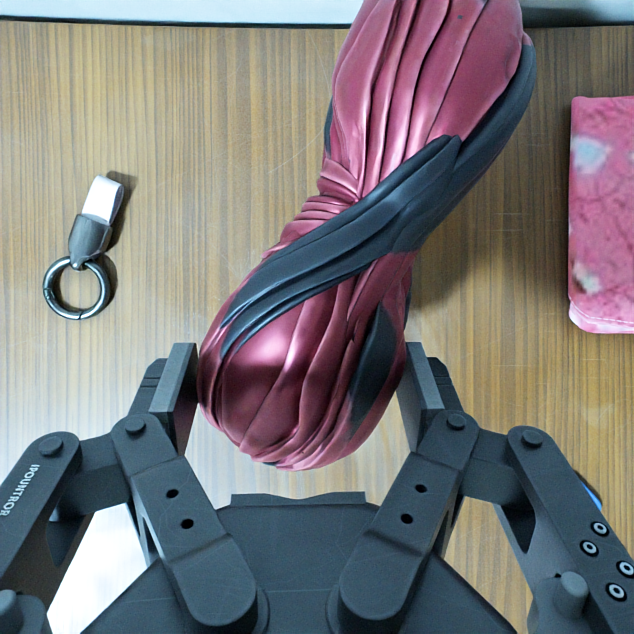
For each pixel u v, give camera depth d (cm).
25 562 11.5
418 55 15.5
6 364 29.4
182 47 29.7
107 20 31.9
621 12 31.3
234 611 9.4
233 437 18.1
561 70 29.9
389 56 15.8
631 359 29.9
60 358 29.5
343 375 15.9
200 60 29.7
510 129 16.7
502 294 29.8
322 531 11.7
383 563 10.2
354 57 16.4
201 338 29.6
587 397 29.8
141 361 29.5
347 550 11.4
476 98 16.0
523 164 29.9
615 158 28.6
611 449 29.8
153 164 29.6
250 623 9.7
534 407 29.8
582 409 29.8
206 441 29.5
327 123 17.9
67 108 29.6
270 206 29.7
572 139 29.1
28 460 13.2
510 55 16.7
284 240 16.9
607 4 30.5
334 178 17.0
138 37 29.7
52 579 12.7
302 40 29.8
